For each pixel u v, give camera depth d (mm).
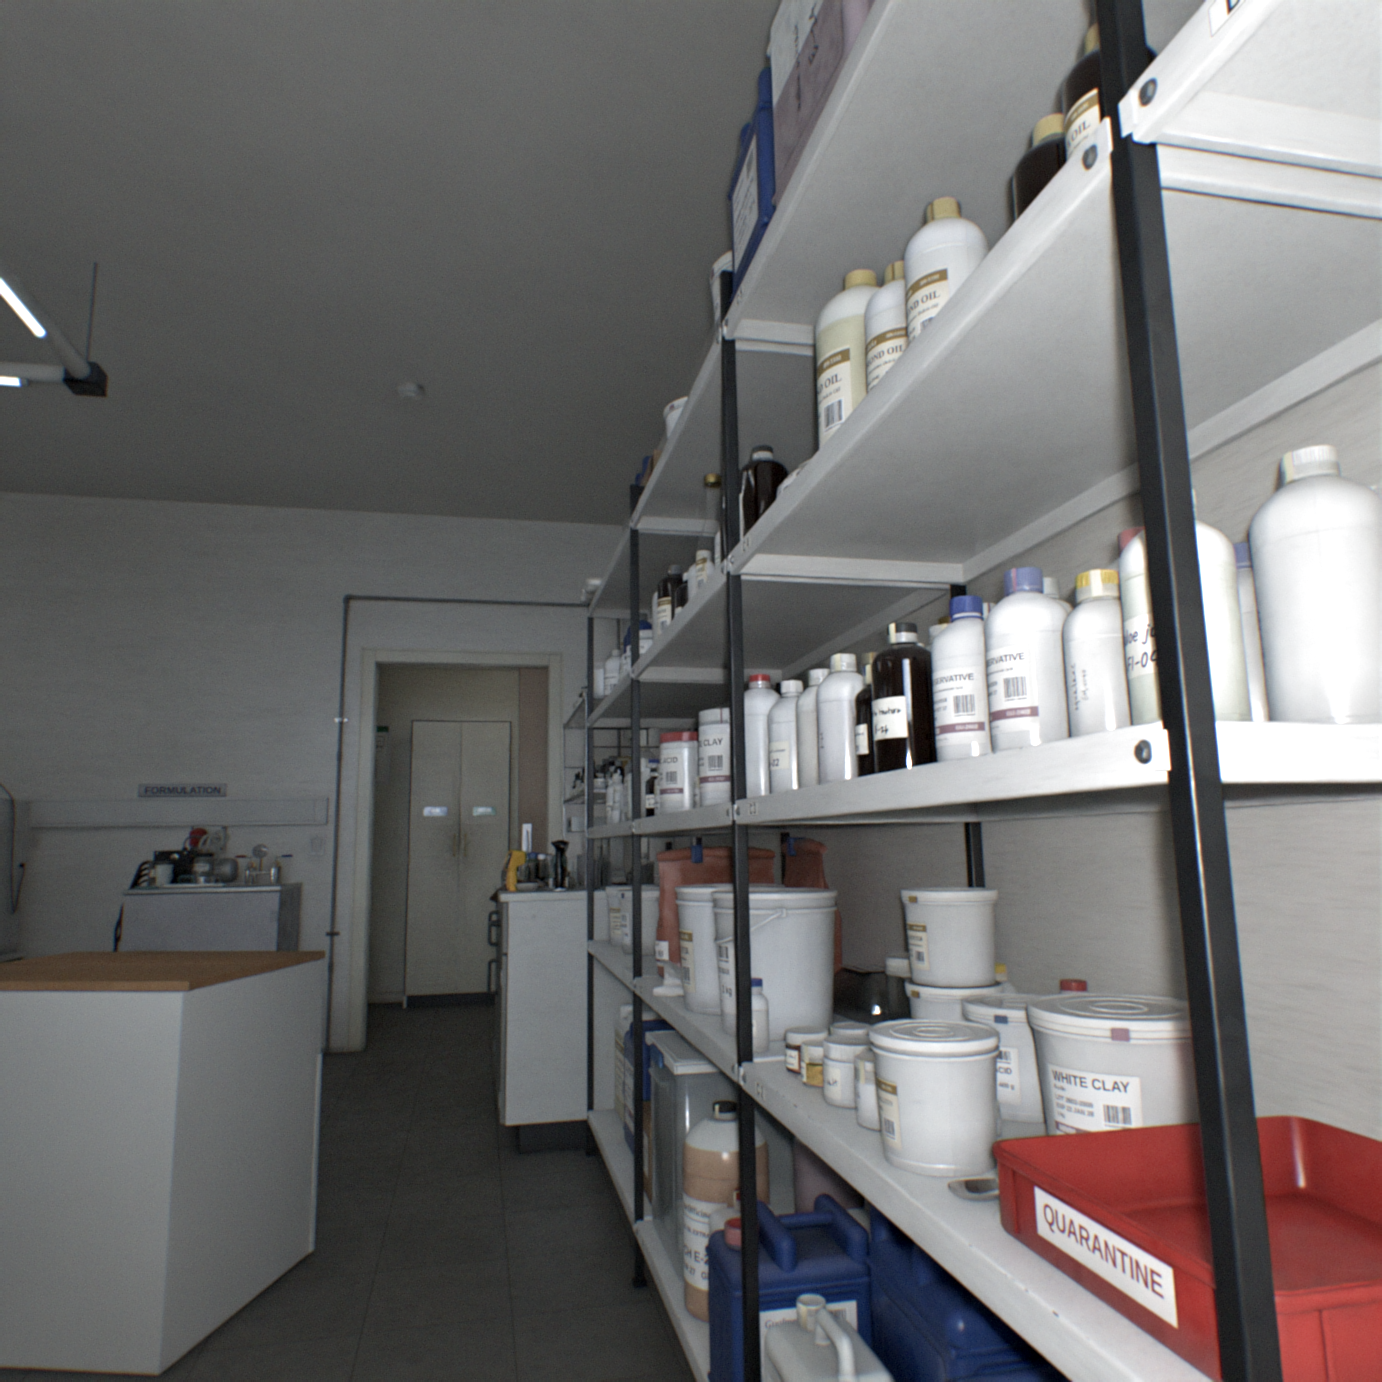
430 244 3210
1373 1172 841
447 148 2772
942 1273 1285
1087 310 894
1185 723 572
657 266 3352
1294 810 1044
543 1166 3304
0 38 2376
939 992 1348
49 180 2877
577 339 3825
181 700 5353
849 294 1311
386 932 7014
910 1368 1302
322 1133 3733
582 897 3616
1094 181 670
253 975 2405
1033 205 744
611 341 3844
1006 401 1077
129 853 5179
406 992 6682
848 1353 1272
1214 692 652
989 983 1365
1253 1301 523
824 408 1317
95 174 2855
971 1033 1034
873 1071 1142
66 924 5065
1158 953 1248
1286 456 769
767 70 1526
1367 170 661
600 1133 3154
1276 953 1064
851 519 1461
